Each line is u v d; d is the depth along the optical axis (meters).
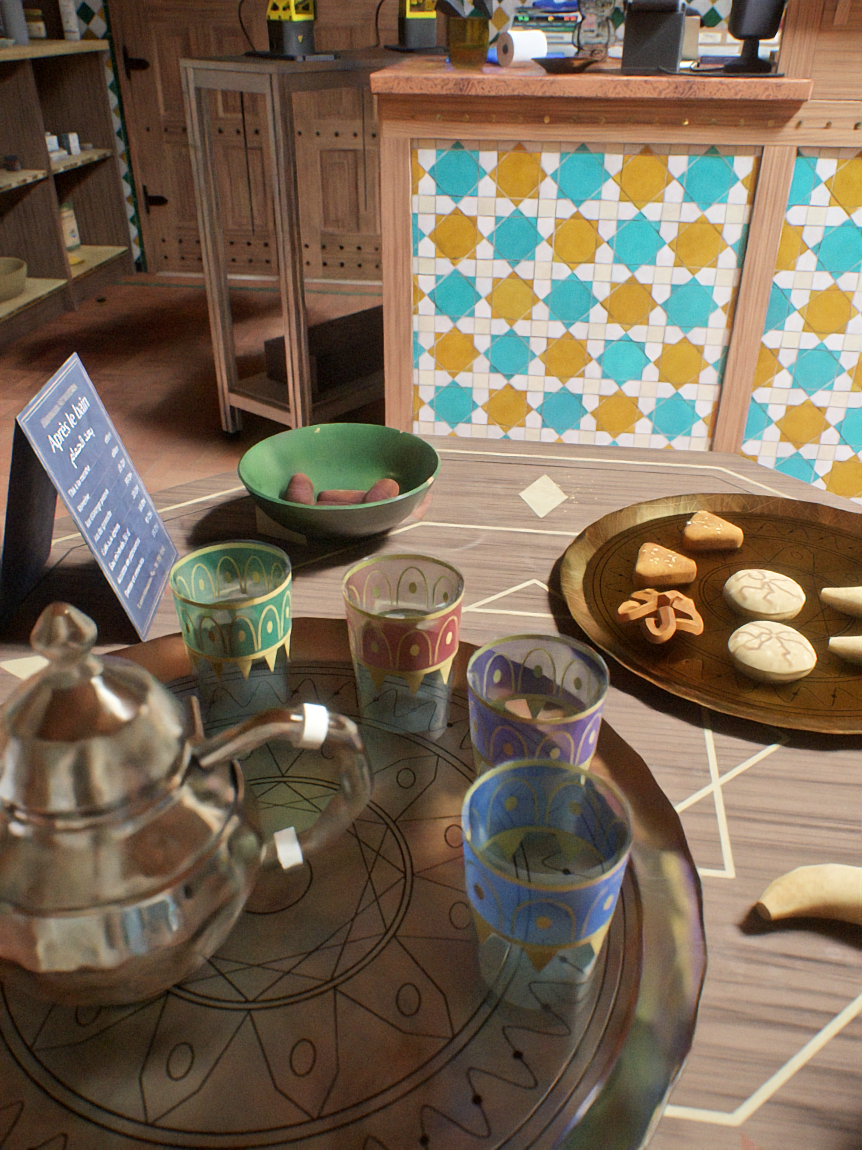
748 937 0.389
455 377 2.066
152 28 3.686
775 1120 0.327
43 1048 0.343
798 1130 0.324
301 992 0.362
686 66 1.897
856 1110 0.330
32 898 0.309
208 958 0.375
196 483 0.747
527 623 0.582
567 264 1.912
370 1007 0.357
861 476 2.049
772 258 1.844
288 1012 0.355
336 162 3.834
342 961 0.374
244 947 0.379
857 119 1.706
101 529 0.548
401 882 0.407
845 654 0.536
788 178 1.770
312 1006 0.357
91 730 0.306
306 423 2.428
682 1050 0.330
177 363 3.166
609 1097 0.326
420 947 0.380
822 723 0.497
